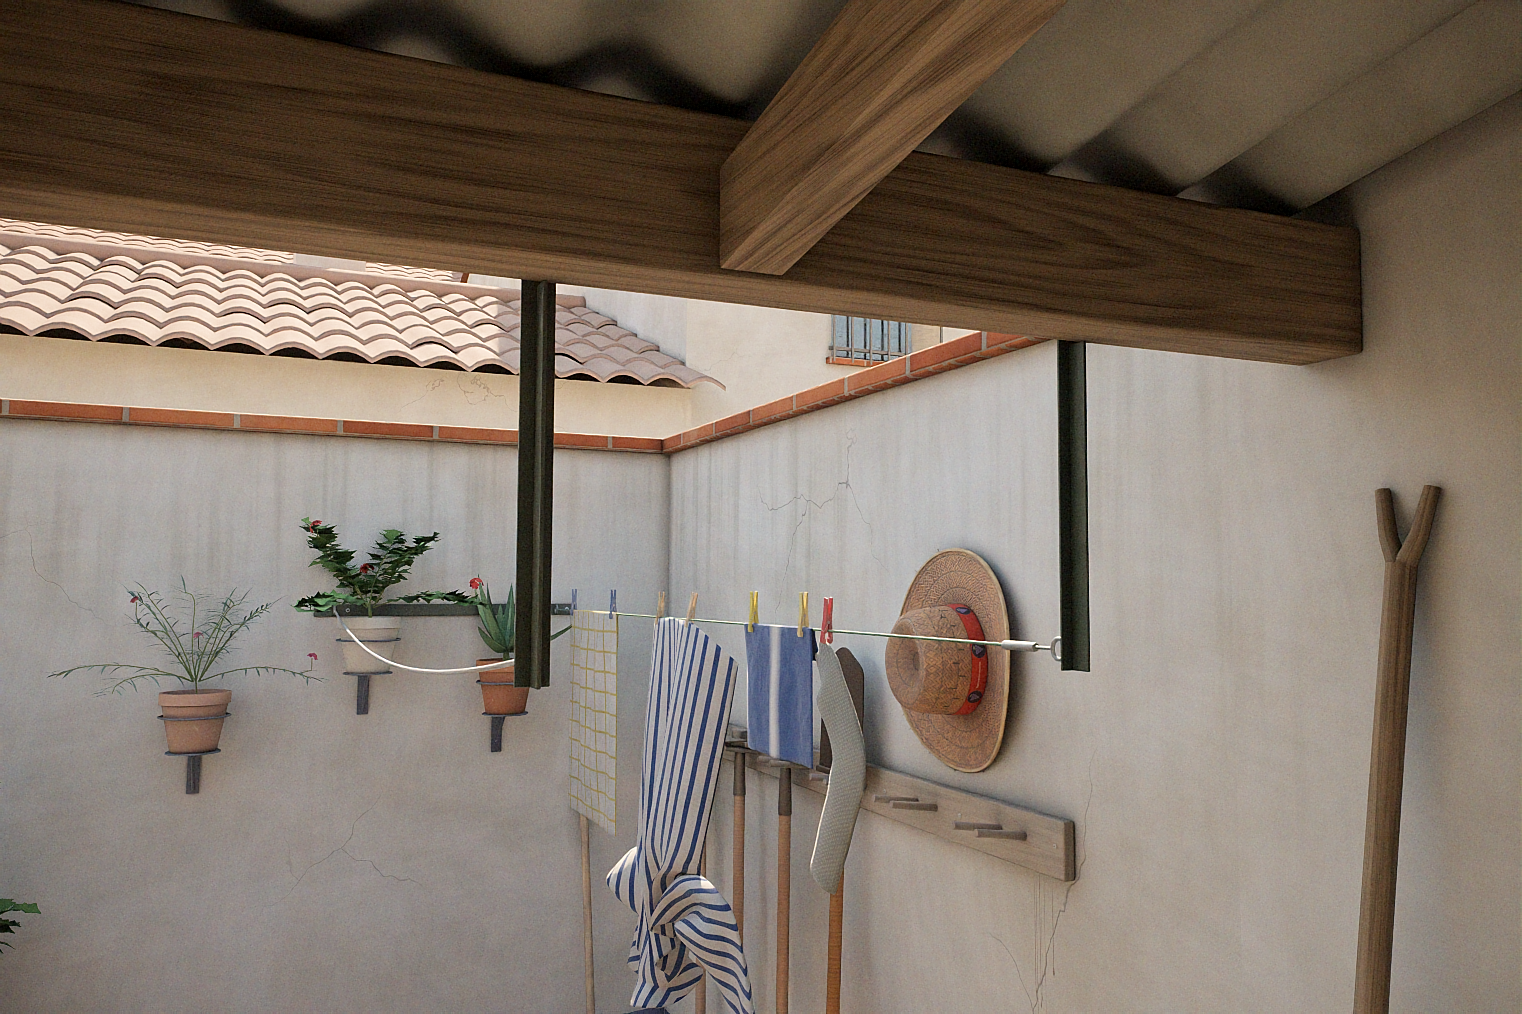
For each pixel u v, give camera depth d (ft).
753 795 9.560
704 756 7.537
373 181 3.014
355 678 10.360
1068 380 4.273
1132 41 3.418
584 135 3.254
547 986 10.898
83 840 9.459
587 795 9.850
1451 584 4.142
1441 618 4.172
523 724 10.942
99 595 9.598
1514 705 3.933
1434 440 4.217
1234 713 5.005
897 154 2.822
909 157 3.691
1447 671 4.147
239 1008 9.847
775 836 9.151
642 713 11.423
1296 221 4.376
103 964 9.470
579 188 3.239
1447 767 4.138
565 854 11.035
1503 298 4.010
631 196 3.301
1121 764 5.625
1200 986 5.141
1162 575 5.414
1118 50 3.464
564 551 11.196
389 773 10.432
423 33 3.325
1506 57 3.625
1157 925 5.383
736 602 10.011
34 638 9.400
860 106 2.641
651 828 7.721
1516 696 3.928
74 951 9.395
